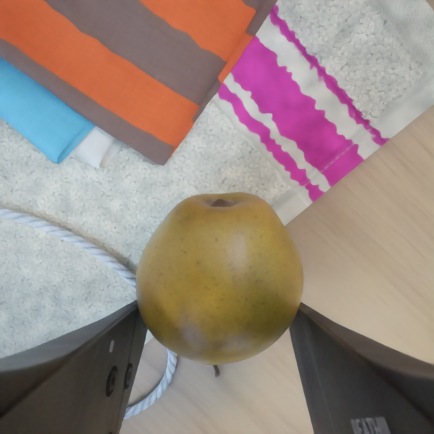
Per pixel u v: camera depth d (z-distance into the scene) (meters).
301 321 0.124
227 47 0.132
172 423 0.194
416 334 0.163
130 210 0.162
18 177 0.165
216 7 0.127
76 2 0.131
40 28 0.133
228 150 0.149
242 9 0.127
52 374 0.069
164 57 0.133
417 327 0.162
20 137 0.160
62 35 0.133
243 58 0.140
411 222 0.150
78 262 0.172
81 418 0.084
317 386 0.109
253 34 0.135
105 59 0.133
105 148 0.147
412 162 0.145
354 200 0.151
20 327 0.186
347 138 0.142
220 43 0.131
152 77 0.135
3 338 0.189
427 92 0.134
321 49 0.135
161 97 0.137
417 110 0.136
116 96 0.134
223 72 0.139
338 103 0.139
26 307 0.183
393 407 0.066
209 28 0.129
